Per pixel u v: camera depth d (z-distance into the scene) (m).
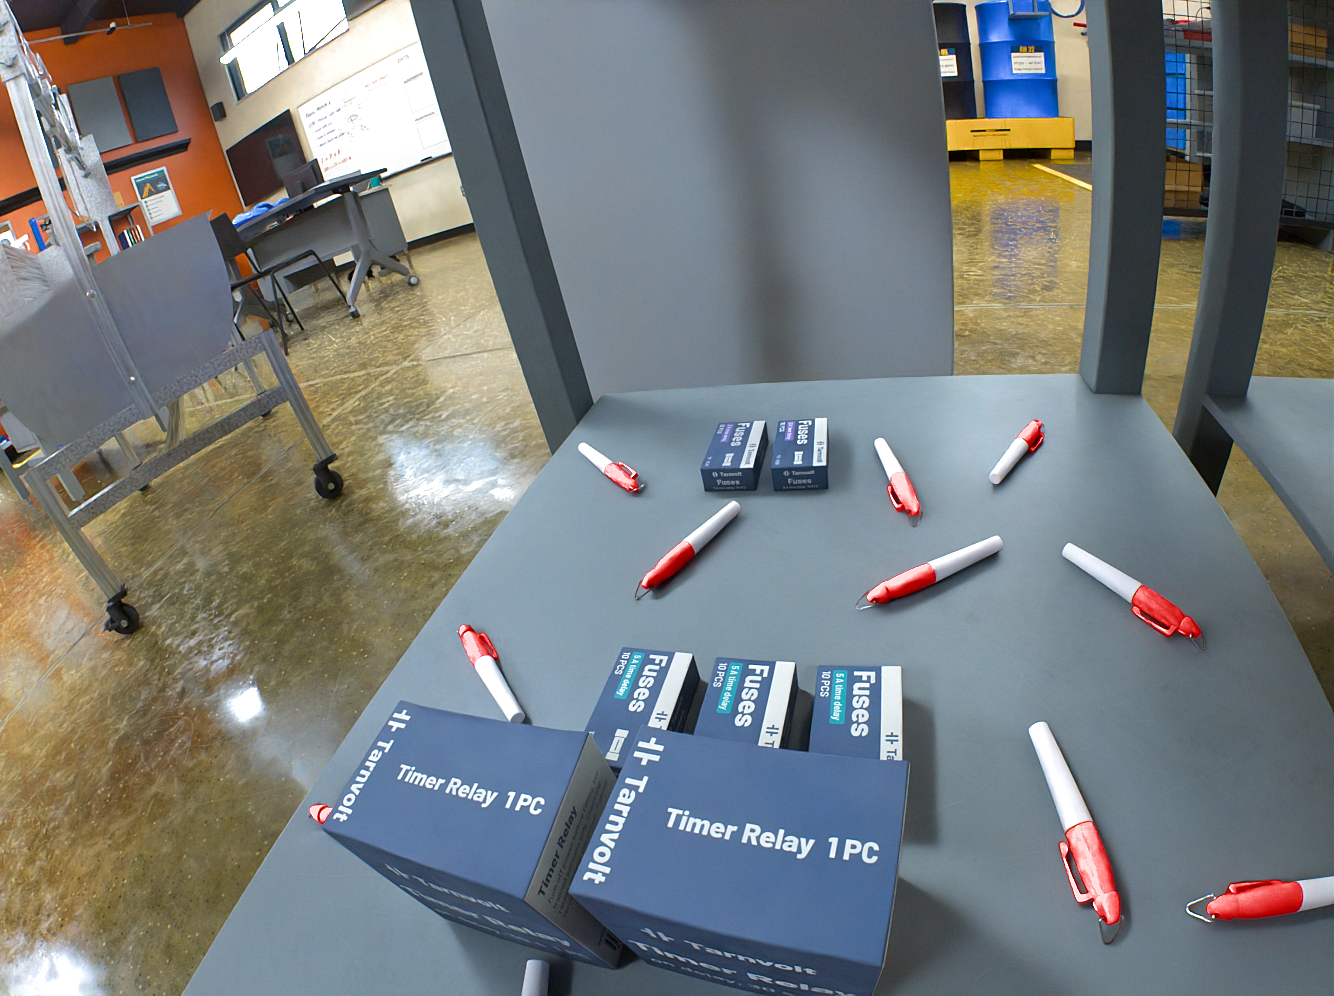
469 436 1.200
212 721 0.633
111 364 0.734
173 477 1.535
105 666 0.773
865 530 0.393
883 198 0.678
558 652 0.357
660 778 0.173
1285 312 0.977
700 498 0.465
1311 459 0.328
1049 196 2.302
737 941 0.130
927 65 0.566
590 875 0.150
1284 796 0.169
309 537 0.992
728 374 0.890
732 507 0.428
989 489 0.399
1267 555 0.501
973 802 0.225
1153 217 0.371
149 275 0.743
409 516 0.974
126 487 0.795
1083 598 0.299
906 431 0.484
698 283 0.817
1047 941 0.167
